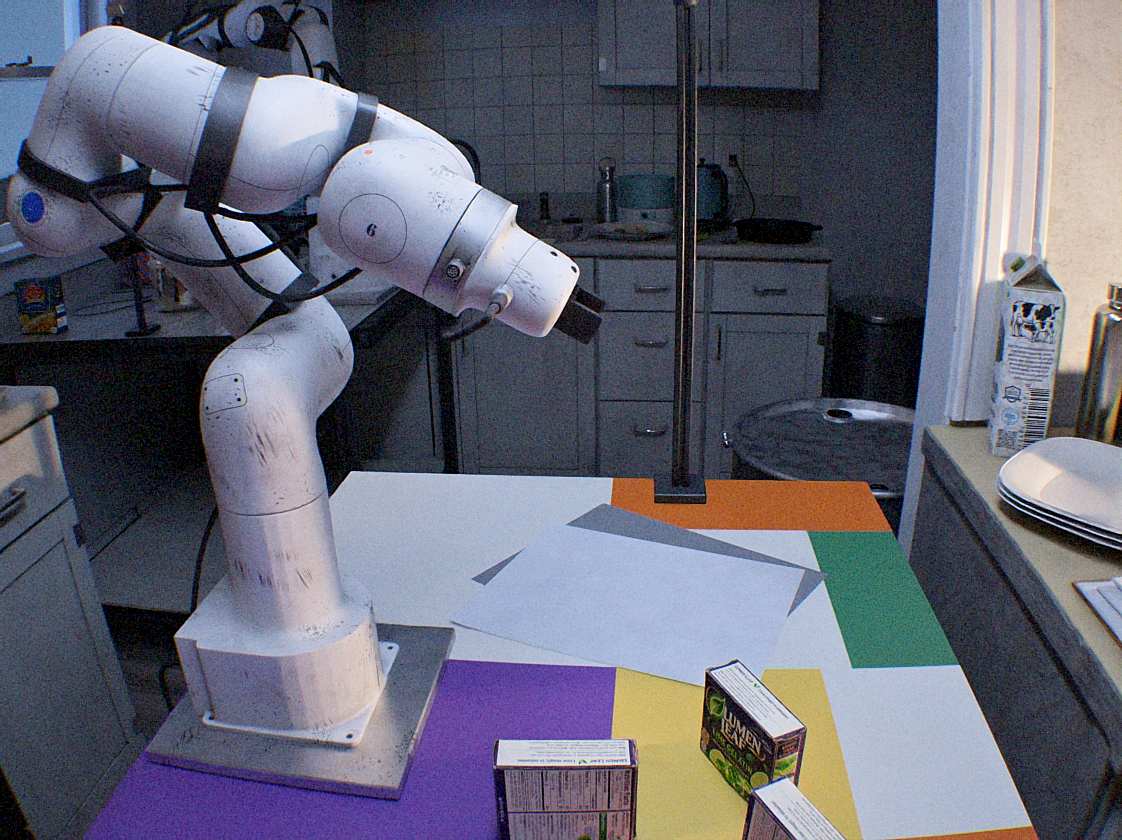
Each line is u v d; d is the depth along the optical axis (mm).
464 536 916
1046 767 656
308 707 581
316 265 1926
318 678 577
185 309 1890
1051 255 991
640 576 828
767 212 3074
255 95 471
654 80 2653
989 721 807
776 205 3061
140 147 475
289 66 2745
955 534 965
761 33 2565
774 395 2704
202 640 576
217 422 525
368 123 529
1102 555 734
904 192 3010
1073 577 702
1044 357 911
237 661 566
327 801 543
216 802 534
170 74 462
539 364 2749
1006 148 937
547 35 2948
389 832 519
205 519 2371
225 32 1887
